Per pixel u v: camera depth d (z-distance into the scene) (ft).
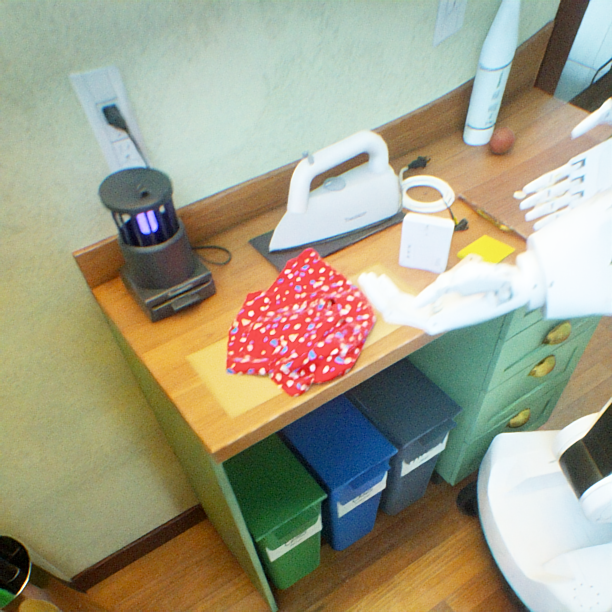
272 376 2.656
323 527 5.172
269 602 4.795
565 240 1.474
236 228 3.315
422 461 4.789
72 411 3.662
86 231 2.852
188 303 2.842
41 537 4.385
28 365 3.211
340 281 2.940
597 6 8.855
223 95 2.797
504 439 4.531
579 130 2.474
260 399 2.595
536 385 4.786
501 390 4.290
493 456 4.477
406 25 3.194
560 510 4.456
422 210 3.332
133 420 4.066
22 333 3.044
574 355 4.746
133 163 2.738
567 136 3.631
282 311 2.871
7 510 3.946
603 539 4.308
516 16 3.313
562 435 3.684
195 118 2.786
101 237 2.922
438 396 4.483
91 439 3.950
